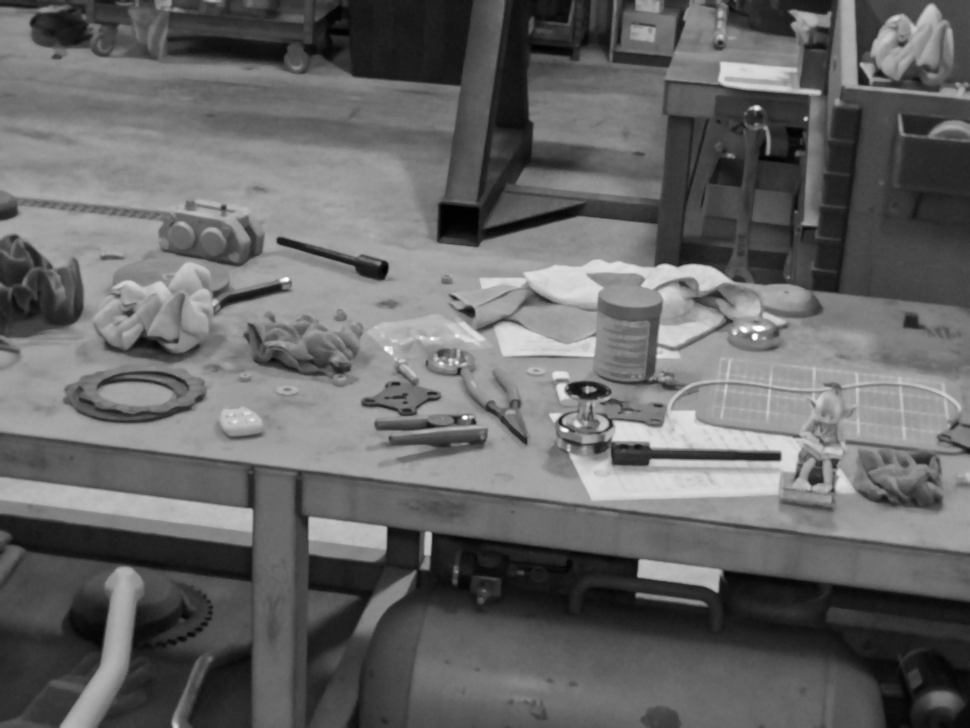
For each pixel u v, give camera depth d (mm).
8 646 2531
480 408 2069
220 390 2077
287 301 2350
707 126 4592
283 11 7571
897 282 2509
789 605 2417
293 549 1936
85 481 1950
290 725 2017
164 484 1935
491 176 5622
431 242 5412
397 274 2466
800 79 3512
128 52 7414
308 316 2205
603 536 1870
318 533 3692
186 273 2218
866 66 2653
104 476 1944
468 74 5428
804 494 1878
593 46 7978
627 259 5365
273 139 6344
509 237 5494
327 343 2130
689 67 3653
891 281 2510
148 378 2084
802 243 2819
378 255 2534
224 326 2258
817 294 2483
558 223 5645
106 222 2602
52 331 2213
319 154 6204
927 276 2499
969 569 1815
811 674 2047
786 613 2421
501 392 2114
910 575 1828
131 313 2179
